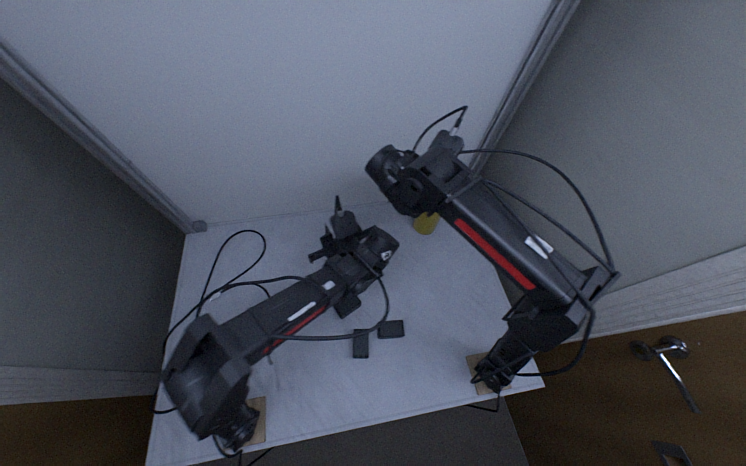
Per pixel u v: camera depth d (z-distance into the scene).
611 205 0.574
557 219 0.719
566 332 0.304
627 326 0.578
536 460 1.222
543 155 0.733
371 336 0.702
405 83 0.553
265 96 0.526
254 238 0.832
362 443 1.313
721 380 0.559
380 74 0.528
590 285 0.307
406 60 0.513
